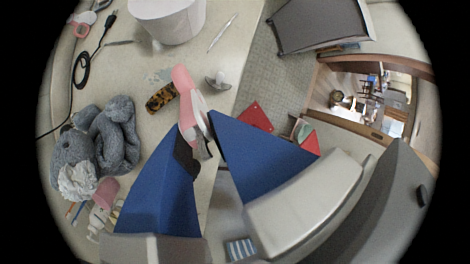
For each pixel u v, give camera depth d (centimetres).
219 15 14.2
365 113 229.4
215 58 17.7
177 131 5.7
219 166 121.5
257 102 106.3
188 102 6.8
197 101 7.2
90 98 10.0
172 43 13.7
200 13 10.1
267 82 101.3
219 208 70.7
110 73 11.0
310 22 43.8
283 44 79.1
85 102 9.4
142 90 15.4
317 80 119.9
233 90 21.1
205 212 33.2
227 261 35.8
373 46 34.0
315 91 125.5
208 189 29.1
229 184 99.3
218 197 80.6
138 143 17.4
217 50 17.2
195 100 6.7
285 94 112.7
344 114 177.7
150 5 5.1
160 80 16.0
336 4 20.0
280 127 127.8
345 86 147.7
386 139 39.3
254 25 16.7
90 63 7.0
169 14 6.7
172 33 10.7
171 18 7.5
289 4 44.9
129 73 13.1
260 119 113.4
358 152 59.1
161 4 5.6
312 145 47.3
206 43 16.1
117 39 8.8
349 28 24.6
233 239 50.2
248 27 16.7
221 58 18.0
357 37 26.2
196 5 7.7
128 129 14.7
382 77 91.1
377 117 239.5
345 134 73.3
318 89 126.1
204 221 35.5
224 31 16.0
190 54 16.0
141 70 13.9
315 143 47.7
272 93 107.5
